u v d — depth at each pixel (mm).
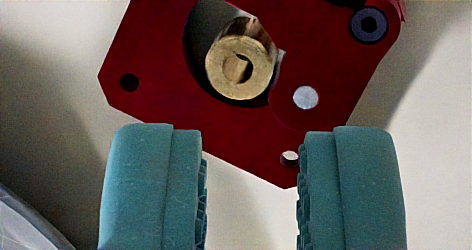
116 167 140
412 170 227
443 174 227
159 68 214
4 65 220
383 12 196
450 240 232
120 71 215
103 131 225
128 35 212
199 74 217
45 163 227
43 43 219
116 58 214
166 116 217
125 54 213
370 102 222
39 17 217
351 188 136
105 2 216
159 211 133
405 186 228
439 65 219
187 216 133
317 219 133
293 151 216
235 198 230
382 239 130
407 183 228
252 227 232
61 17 217
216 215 231
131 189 136
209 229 232
